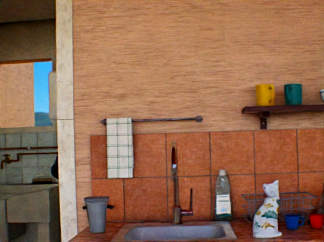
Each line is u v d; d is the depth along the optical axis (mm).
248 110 2333
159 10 2526
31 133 4760
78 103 2534
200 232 2301
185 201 2498
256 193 2486
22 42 4783
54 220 4392
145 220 2504
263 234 1938
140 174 2508
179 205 2369
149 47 2525
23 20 4752
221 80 2509
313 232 2006
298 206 2479
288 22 2501
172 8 2524
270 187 1961
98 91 2531
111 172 2460
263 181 2485
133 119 2467
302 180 2478
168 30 2523
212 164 2496
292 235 1966
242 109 2459
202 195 2495
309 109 2323
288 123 2494
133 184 2509
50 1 4179
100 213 2181
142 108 2522
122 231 2192
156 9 2526
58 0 2538
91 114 2531
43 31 4777
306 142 2480
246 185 2488
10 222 4156
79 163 2530
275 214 1962
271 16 2505
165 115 2517
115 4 2535
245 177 2489
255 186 2487
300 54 2496
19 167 4760
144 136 2510
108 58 2532
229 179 2492
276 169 2484
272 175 2484
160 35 2524
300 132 2482
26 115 6441
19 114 6170
